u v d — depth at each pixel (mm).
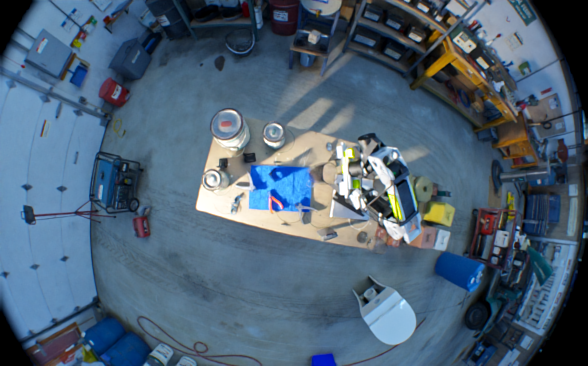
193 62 1738
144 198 1655
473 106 1449
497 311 876
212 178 800
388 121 1689
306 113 1692
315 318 1583
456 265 1248
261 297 1601
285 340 1566
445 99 1542
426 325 1541
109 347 989
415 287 1588
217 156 928
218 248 1629
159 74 1737
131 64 1432
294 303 1596
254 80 1714
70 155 1145
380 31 1210
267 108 1696
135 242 1628
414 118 1692
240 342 1563
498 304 945
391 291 1186
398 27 1125
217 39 1755
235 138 757
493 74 818
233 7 1410
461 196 1642
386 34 1214
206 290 1603
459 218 1627
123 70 1430
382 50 1559
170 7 1144
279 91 1706
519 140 993
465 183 1650
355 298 1593
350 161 594
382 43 1615
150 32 1707
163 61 1749
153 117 1703
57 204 980
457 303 1546
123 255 1617
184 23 1513
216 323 1579
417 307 1568
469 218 1624
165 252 1624
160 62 1749
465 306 1533
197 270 1615
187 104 1706
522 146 996
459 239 1611
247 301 1602
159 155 1678
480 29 554
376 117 1691
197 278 1610
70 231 1201
